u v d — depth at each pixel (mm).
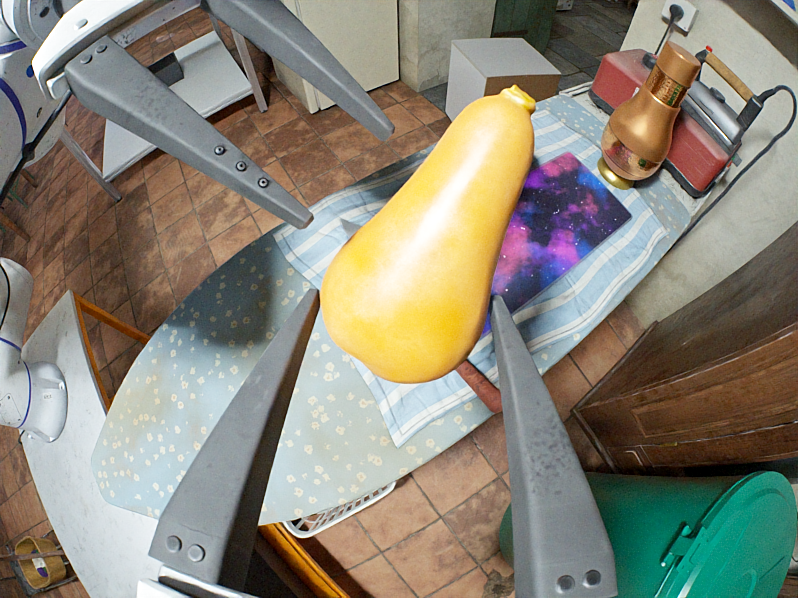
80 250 1581
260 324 449
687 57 269
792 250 411
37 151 174
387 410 403
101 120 2124
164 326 451
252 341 440
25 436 505
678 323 917
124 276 1492
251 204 1603
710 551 253
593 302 444
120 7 72
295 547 884
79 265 1540
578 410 1079
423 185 116
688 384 557
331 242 489
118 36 79
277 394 101
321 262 477
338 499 366
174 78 1754
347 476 376
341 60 1571
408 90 1896
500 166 107
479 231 113
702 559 253
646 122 383
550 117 586
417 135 1736
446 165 112
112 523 454
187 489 72
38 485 460
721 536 258
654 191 522
